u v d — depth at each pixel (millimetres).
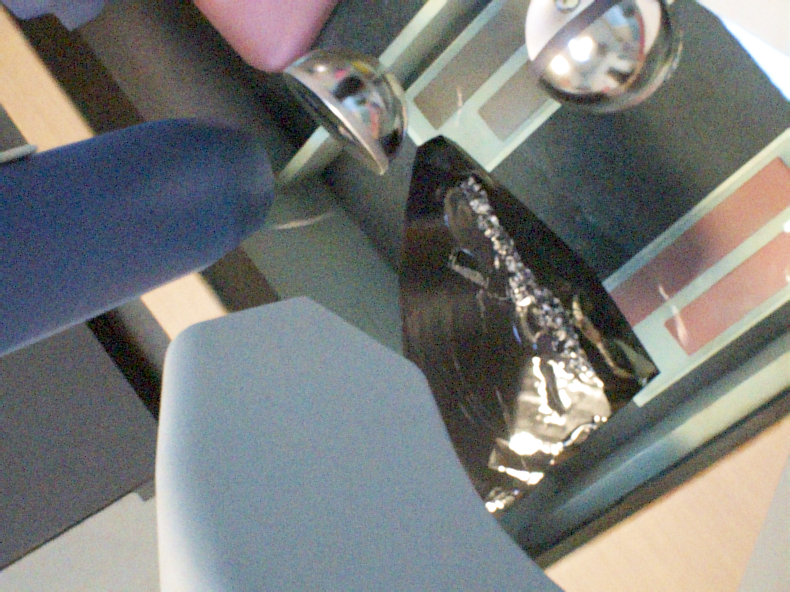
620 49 303
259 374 111
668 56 312
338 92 340
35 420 1616
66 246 317
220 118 399
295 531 86
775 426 332
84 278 325
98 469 1635
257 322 123
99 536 1571
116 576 1551
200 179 364
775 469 335
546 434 339
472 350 353
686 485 354
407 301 372
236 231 383
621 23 301
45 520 1533
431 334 366
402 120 353
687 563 361
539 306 329
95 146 348
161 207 349
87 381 1713
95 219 327
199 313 446
